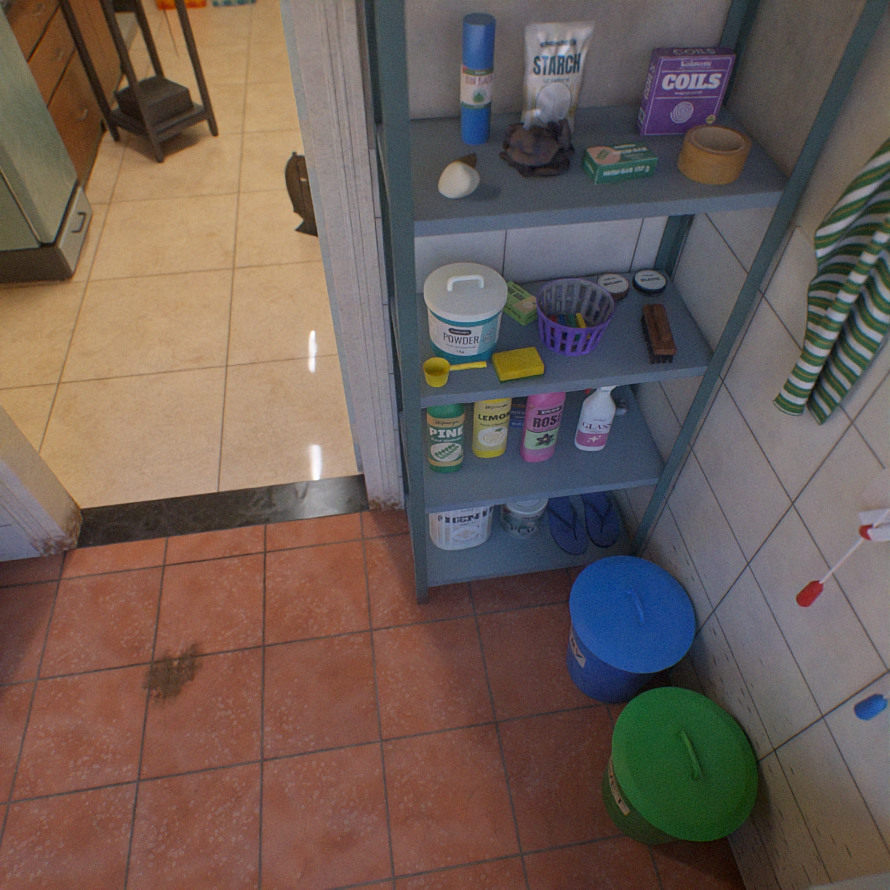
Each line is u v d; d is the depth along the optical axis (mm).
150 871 1534
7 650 1854
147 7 4816
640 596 1588
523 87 1077
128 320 2712
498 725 1742
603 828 1597
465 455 1666
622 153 1041
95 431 2347
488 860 1554
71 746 1700
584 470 1640
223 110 3846
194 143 3608
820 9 984
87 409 2411
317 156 1225
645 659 1505
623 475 1632
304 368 2551
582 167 1071
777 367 1174
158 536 2082
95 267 2926
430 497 1586
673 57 1047
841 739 1120
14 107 2520
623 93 1225
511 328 1397
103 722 1737
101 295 2808
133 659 1842
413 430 1335
